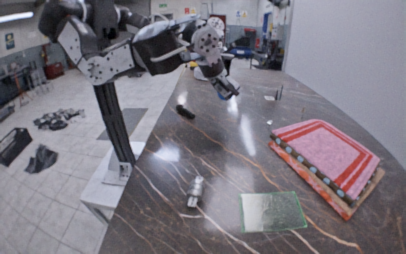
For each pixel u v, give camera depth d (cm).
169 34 25.4
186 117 53.7
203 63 31.6
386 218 16.4
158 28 25.2
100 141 161.0
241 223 22.8
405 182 21.7
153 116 214.3
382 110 38.5
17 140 118.5
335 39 61.7
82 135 168.3
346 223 19.4
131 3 584.1
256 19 617.5
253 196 27.4
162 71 30.3
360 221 18.7
